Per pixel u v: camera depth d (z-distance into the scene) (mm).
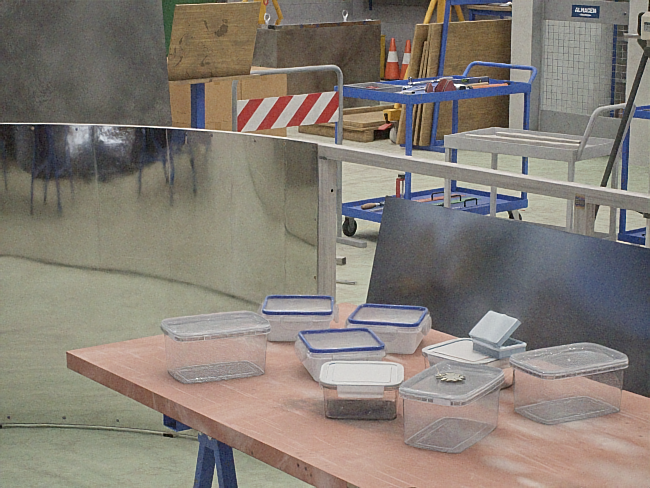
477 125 12276
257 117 8050
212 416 2822
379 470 2550
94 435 5359
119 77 6885
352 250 8366
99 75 6816
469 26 11902
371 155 4623
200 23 7307
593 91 11665
